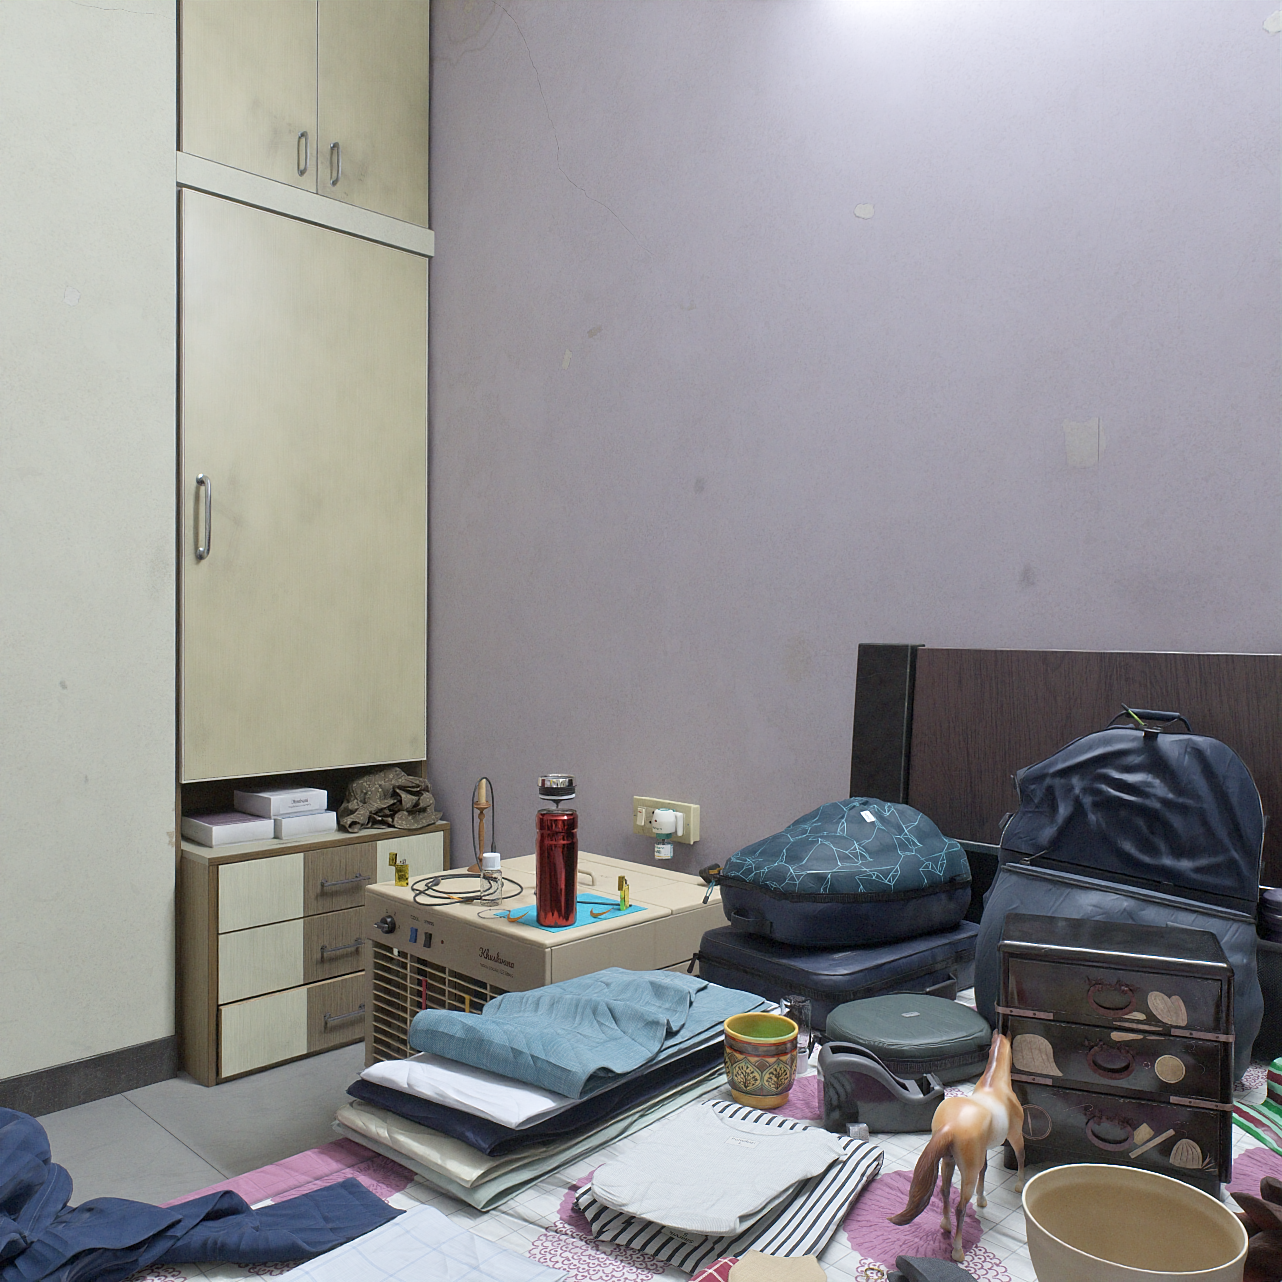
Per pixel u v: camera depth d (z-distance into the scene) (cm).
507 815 286.4
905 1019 141.9
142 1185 208.7
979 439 193.1
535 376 277.6
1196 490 168.1
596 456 262.0
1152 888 145.7
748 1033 136.6
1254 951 135.5
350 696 291.2
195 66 259.6
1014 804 180.3
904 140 203.3
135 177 250.2
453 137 301.5
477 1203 105.6
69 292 240.6
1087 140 179.6
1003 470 190.0
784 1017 135.5
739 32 230.7
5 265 231.6
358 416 291.7
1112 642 177.1
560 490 271.1
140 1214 96.2
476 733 295.5
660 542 247.4
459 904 199.6
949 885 171.0
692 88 240.0
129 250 249.5
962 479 195.4
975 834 184.8
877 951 162.9
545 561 275.2
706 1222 97.0
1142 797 147.1
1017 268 188.1
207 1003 253.1
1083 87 180.0
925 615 200.7
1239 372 163.8
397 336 299.9
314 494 283.0
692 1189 103.9
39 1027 238.3
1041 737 178.0
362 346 292.3
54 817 239.9
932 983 166.0
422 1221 101.8
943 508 198.1
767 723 226.3
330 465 286.1
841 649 213.5
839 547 213.7
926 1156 98.0
